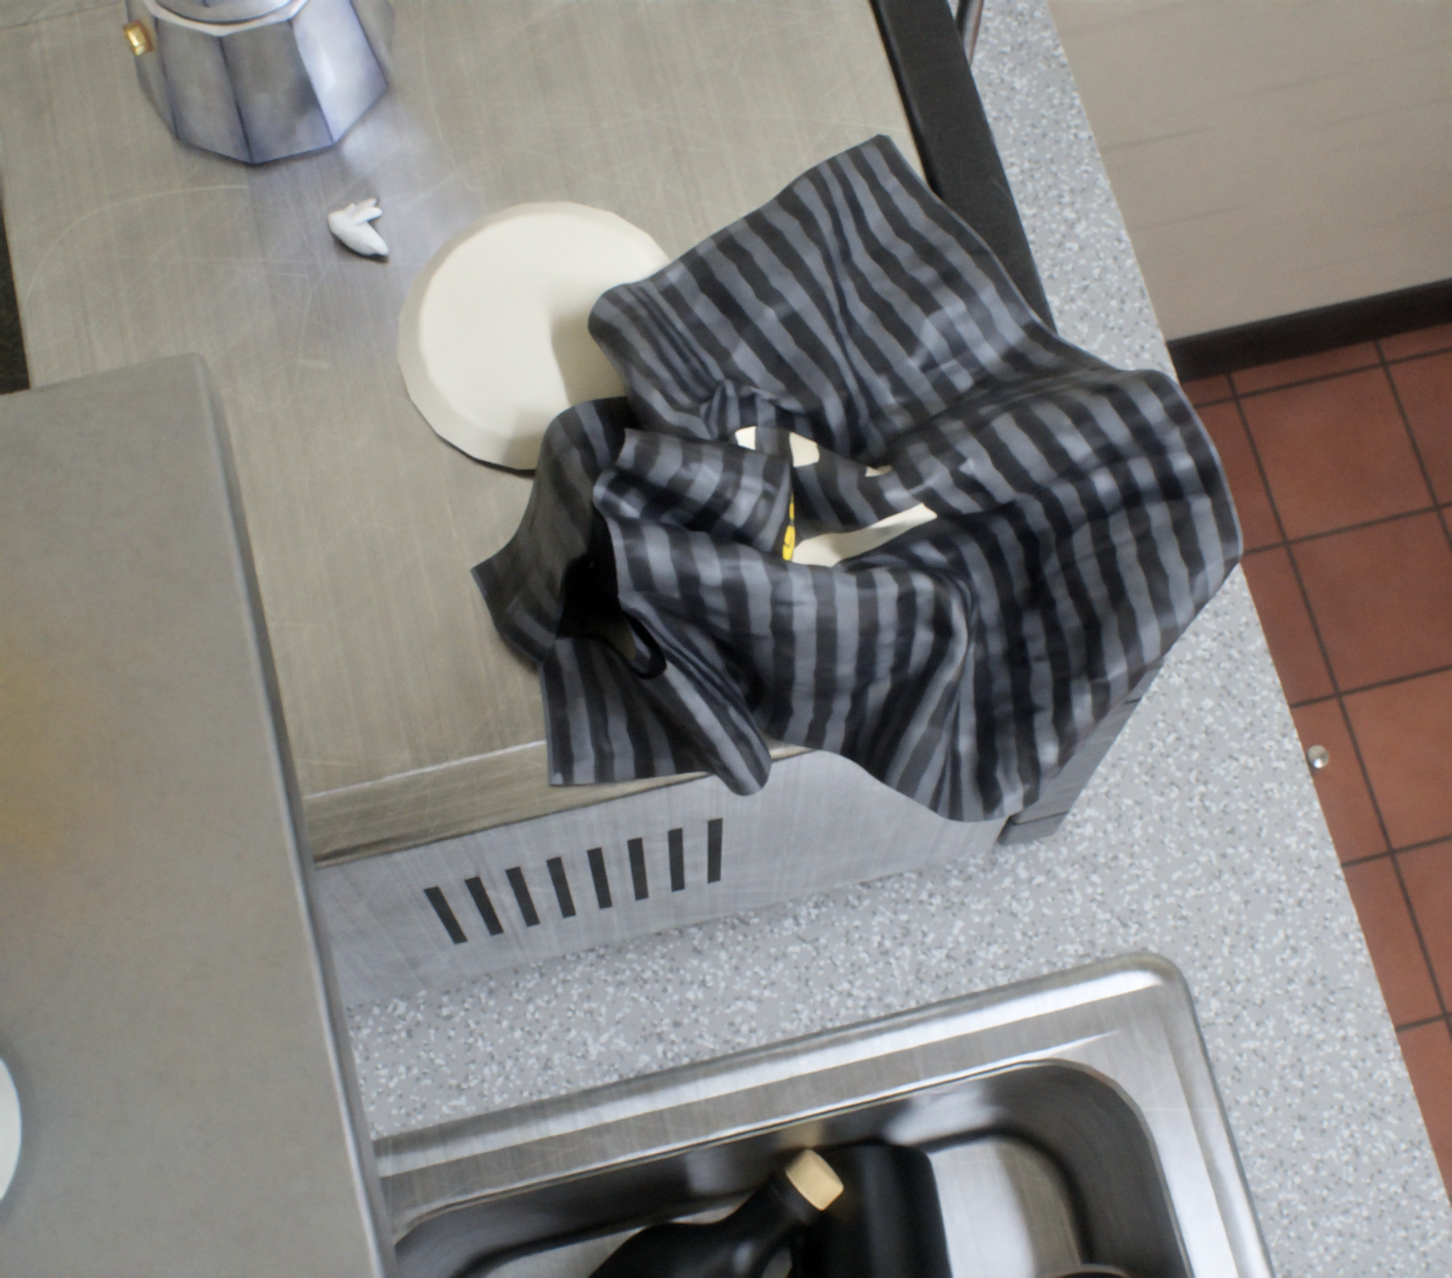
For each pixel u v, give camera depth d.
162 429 0.572
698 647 0.792
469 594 0.834
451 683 0.823
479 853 0.841
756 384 0.844
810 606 0.756
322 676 0.824
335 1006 0.537
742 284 0.848
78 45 0.904
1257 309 2.057
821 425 0.838
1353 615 2.101
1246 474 2.143
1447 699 2.076
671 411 0.792
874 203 0.877
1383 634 2.095
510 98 0.897
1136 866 1.100
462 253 0.862
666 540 0.746
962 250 0.868
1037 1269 1.205
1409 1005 1.990
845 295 0.859
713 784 0.829
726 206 0.883
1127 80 1.597
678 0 0.912
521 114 0.895
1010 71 1.234
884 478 0.792
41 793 0.543
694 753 0.800
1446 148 1.829
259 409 0.856
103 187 0.884
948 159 0.892
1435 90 1.726
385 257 0.875
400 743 0.816
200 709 0.549
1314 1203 1.051
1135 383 0.791
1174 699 1.126
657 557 0.745
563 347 0.845
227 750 0.546
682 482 0.748
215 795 0.543
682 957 1.085
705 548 0.747
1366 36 1.618
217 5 0.797
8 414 0.573
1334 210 1.892
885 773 0.780
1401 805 2.045
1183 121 1.676
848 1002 1.079
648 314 0.821
